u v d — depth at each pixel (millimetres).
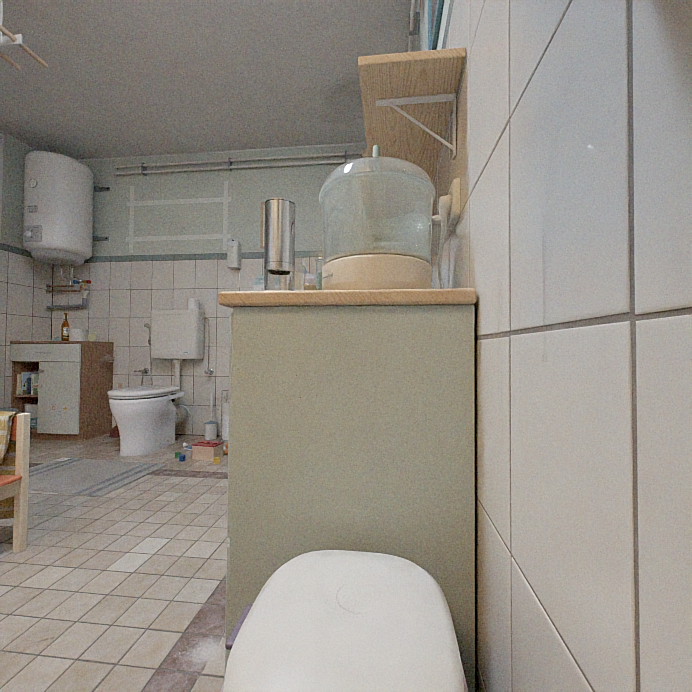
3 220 2763
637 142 196
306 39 1921
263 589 427
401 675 305
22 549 1262
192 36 1909
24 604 1005
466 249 627
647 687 187
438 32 995
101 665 811
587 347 244
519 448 369
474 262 568
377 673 305
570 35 270
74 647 860
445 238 822
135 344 3057
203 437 2905
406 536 547
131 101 2413
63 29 1875
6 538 1349
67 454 2416
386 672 306
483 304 513
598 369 231
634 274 198
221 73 2162
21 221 2897
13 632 904
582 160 251
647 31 189
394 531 549
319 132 2738
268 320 581
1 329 2752
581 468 251
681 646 165
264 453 576
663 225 177
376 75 679
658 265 180
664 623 176
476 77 562
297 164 2884
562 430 278
